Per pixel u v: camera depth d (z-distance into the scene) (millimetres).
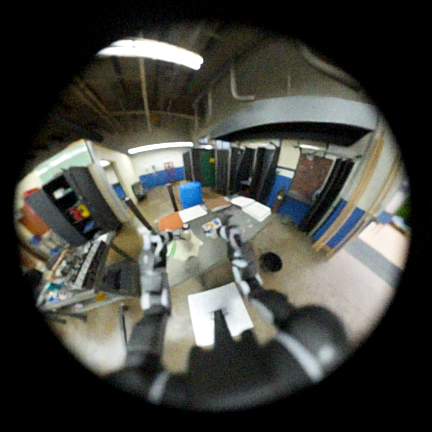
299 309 61
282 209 2077
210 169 3077
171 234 347
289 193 1451
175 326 469
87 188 747
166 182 5706
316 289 537
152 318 96
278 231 1634
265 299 128
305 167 1148
